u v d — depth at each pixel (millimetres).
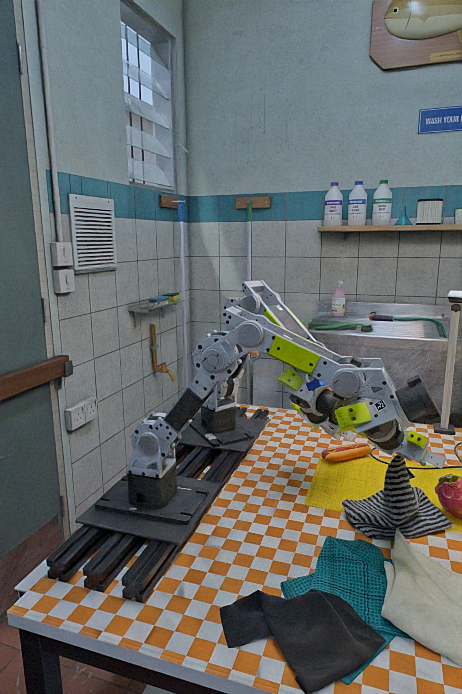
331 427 1113
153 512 947
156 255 2499
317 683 630
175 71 2577
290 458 1299
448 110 2260
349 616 736
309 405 1084
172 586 824
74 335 1915
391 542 938
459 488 980
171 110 2595
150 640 713
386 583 787
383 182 2329
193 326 2970
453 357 1415
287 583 810
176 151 2670
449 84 2240
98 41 1931
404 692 630
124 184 2177
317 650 678
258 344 829
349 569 810
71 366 1822
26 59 1589
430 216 2265
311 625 713
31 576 856
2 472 1616
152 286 2482
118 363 2230
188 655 687
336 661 665
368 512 985
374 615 744
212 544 936
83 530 917
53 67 1704
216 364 855
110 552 862
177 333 2800
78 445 1989
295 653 678
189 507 963
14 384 1570
